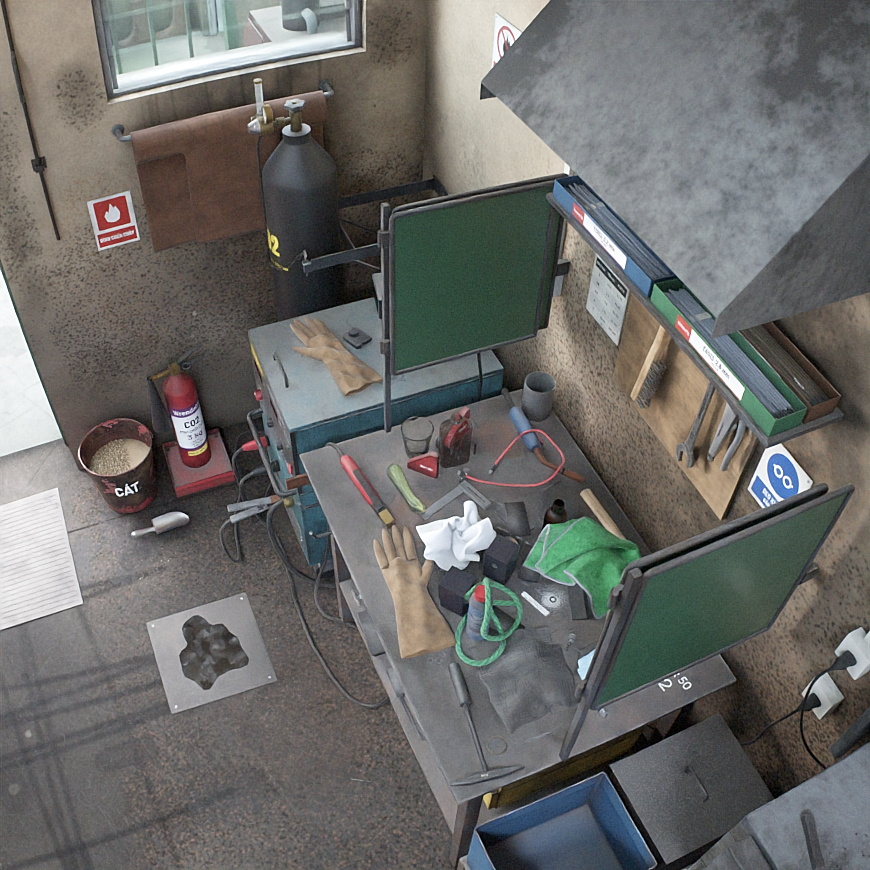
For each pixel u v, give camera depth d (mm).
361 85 2663
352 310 2718
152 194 2578
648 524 2222
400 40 2600
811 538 1491
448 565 2112
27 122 2253
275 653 2820
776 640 1805
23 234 2522
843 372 1414
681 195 1212
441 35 2521
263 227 2774
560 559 2105
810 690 1525
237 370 3298
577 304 2251
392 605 2045
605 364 2204
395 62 2650
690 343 1533
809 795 1290
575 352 2339
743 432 1687
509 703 1878
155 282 2868
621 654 1484
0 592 2906
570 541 2108
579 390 2380
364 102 2712
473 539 2097
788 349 1506
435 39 2569
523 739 1826
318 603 2929
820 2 1108
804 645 1711
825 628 1632
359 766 2569
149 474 3110
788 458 1615
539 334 2515
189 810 2439
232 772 2533
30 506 3170
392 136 2848
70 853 2305
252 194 2665
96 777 2484
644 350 1988
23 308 2705
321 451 2354
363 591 2068
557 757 1798
